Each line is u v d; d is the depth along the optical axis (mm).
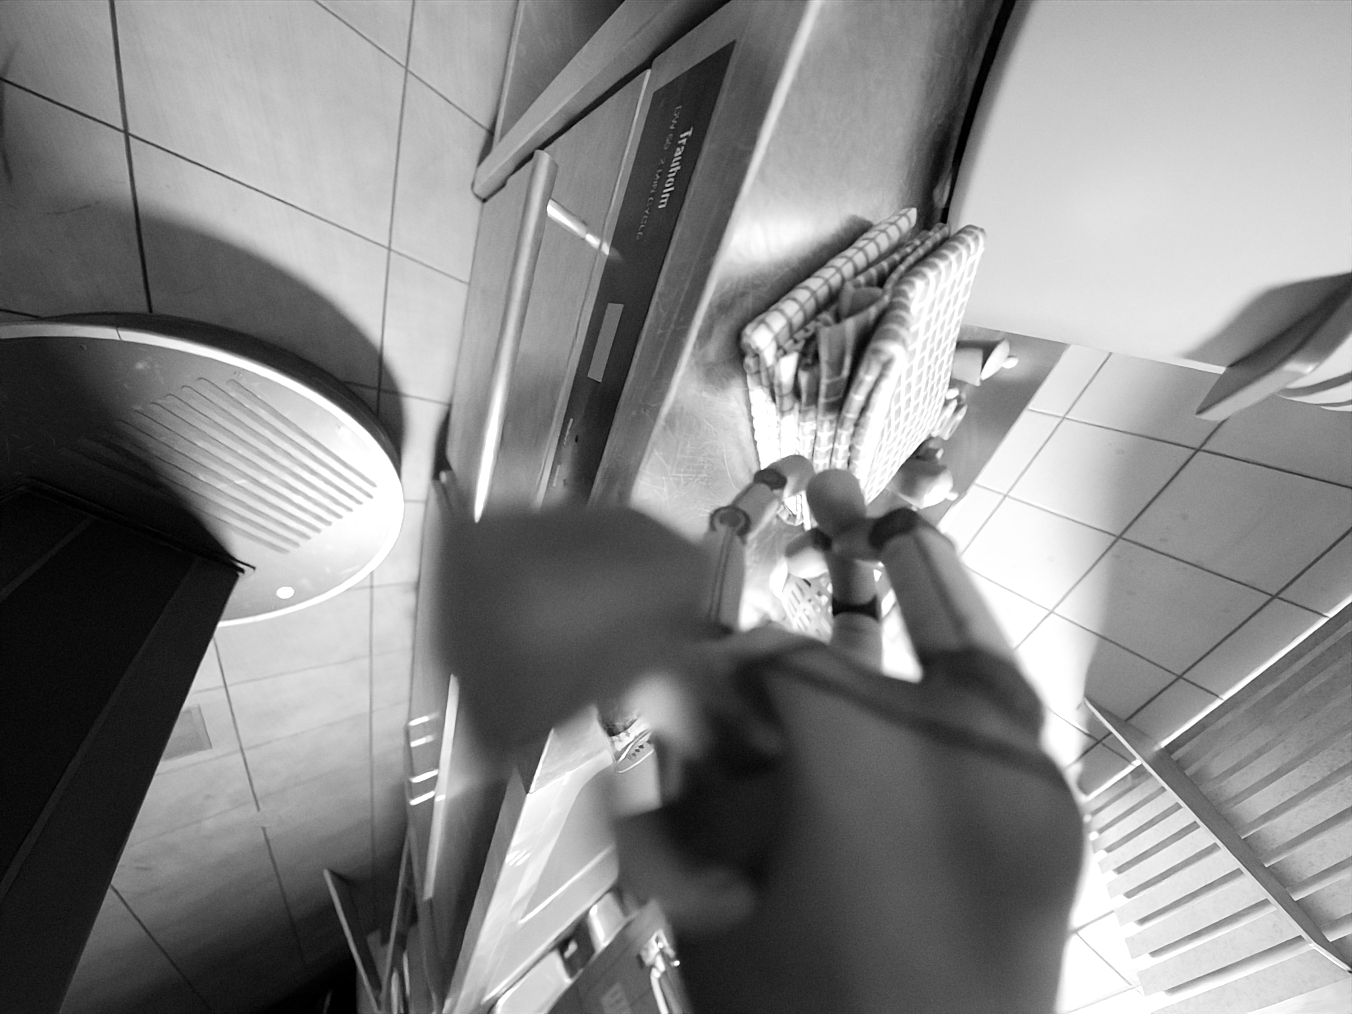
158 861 874
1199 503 402
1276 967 212
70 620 317
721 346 161
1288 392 180
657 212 212
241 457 468
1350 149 103
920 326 162
